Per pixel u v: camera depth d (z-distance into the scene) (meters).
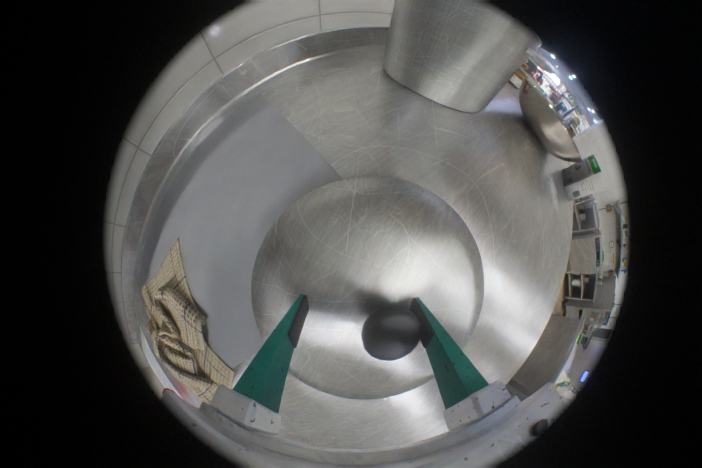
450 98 0.134
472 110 0.147
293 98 0.136
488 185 0.141
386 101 0.144
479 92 0.108
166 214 0.098
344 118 0.136
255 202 0.114
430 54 0.083
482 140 0.151
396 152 0.134
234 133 0.120
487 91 0.102
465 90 0.113
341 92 0.142
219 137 0.118
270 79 0.142
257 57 0.087
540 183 0.161
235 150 0.118
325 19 0.077
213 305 0.097
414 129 0.141
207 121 0.120
